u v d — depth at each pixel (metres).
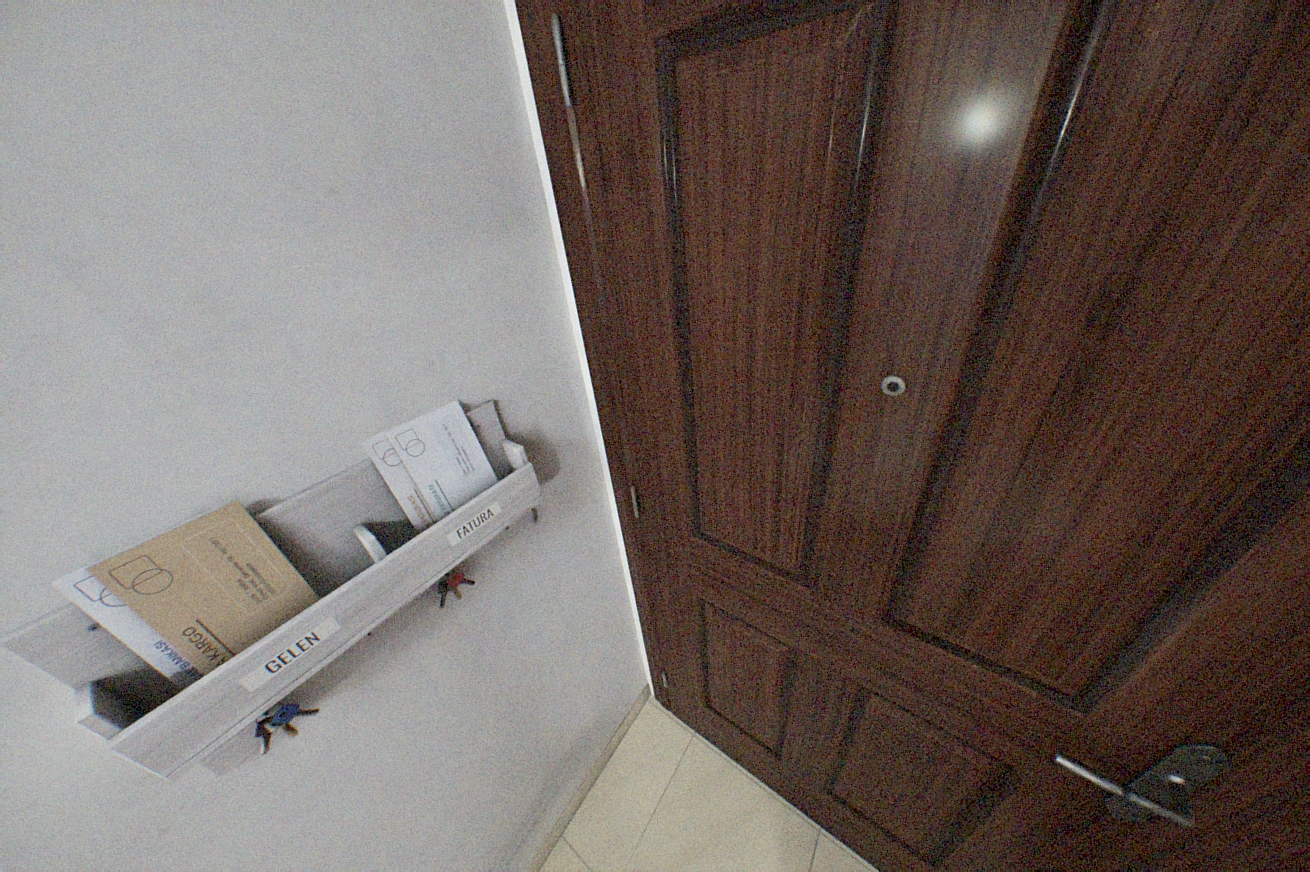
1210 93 0.277
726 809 1.260
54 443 0.350
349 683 0.607
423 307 0.571
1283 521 0.353
